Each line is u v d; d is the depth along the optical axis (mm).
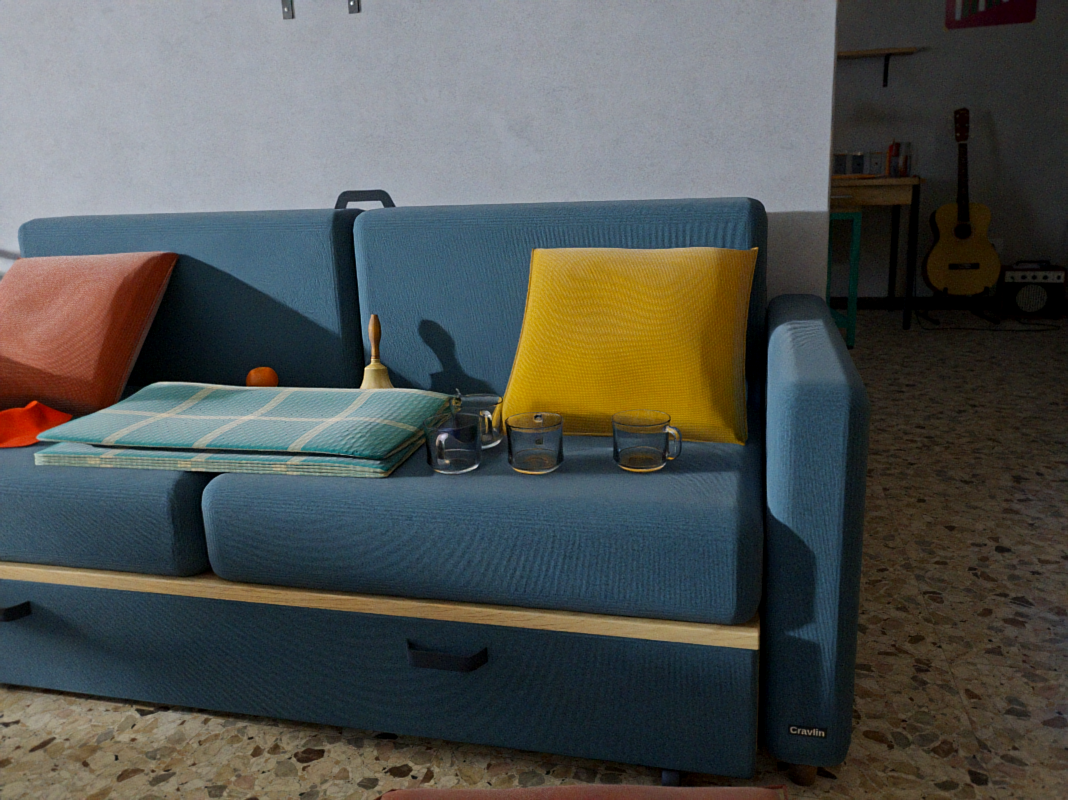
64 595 1397
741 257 1541
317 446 1291
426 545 1207
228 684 1360
